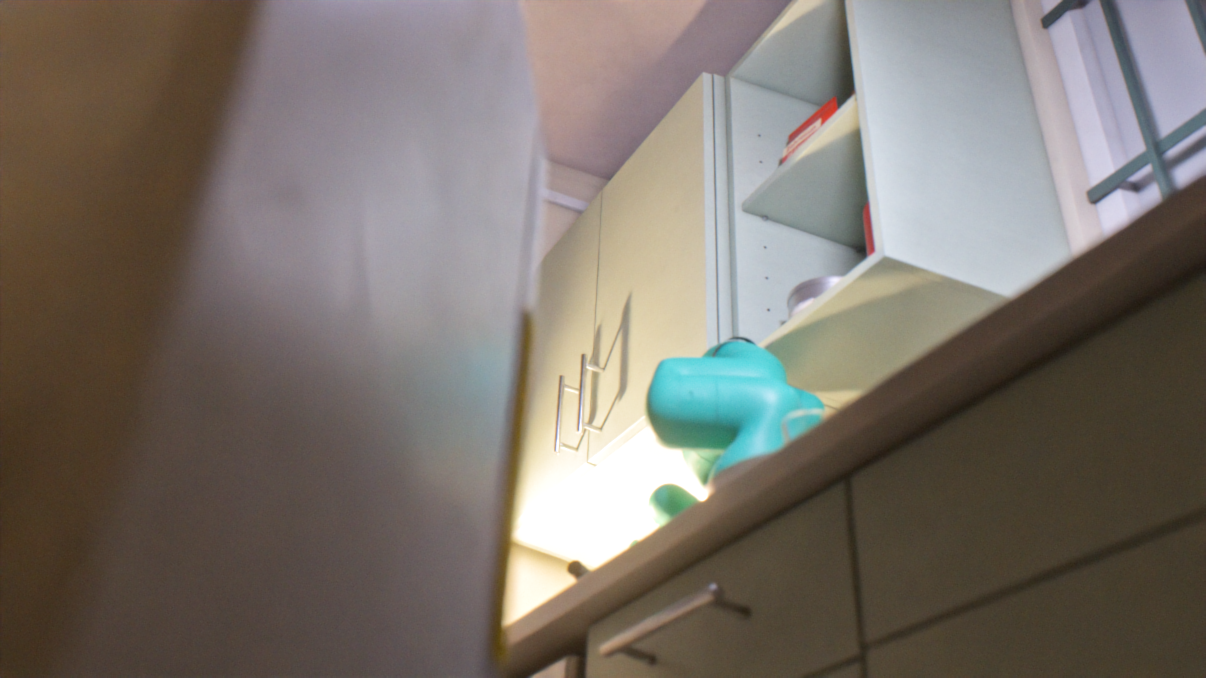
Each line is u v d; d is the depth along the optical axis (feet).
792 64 7.201
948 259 5.294
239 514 0.925
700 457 6.188
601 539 7.875
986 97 5.969
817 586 3.202
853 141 6.169
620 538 7.791
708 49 9.103
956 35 6.221
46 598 0.701
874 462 3.145
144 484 0.774
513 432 2.130
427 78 1.561
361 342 1.248
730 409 4.798
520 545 8.330
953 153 5.697
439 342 1.594
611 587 4.148
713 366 5.205
